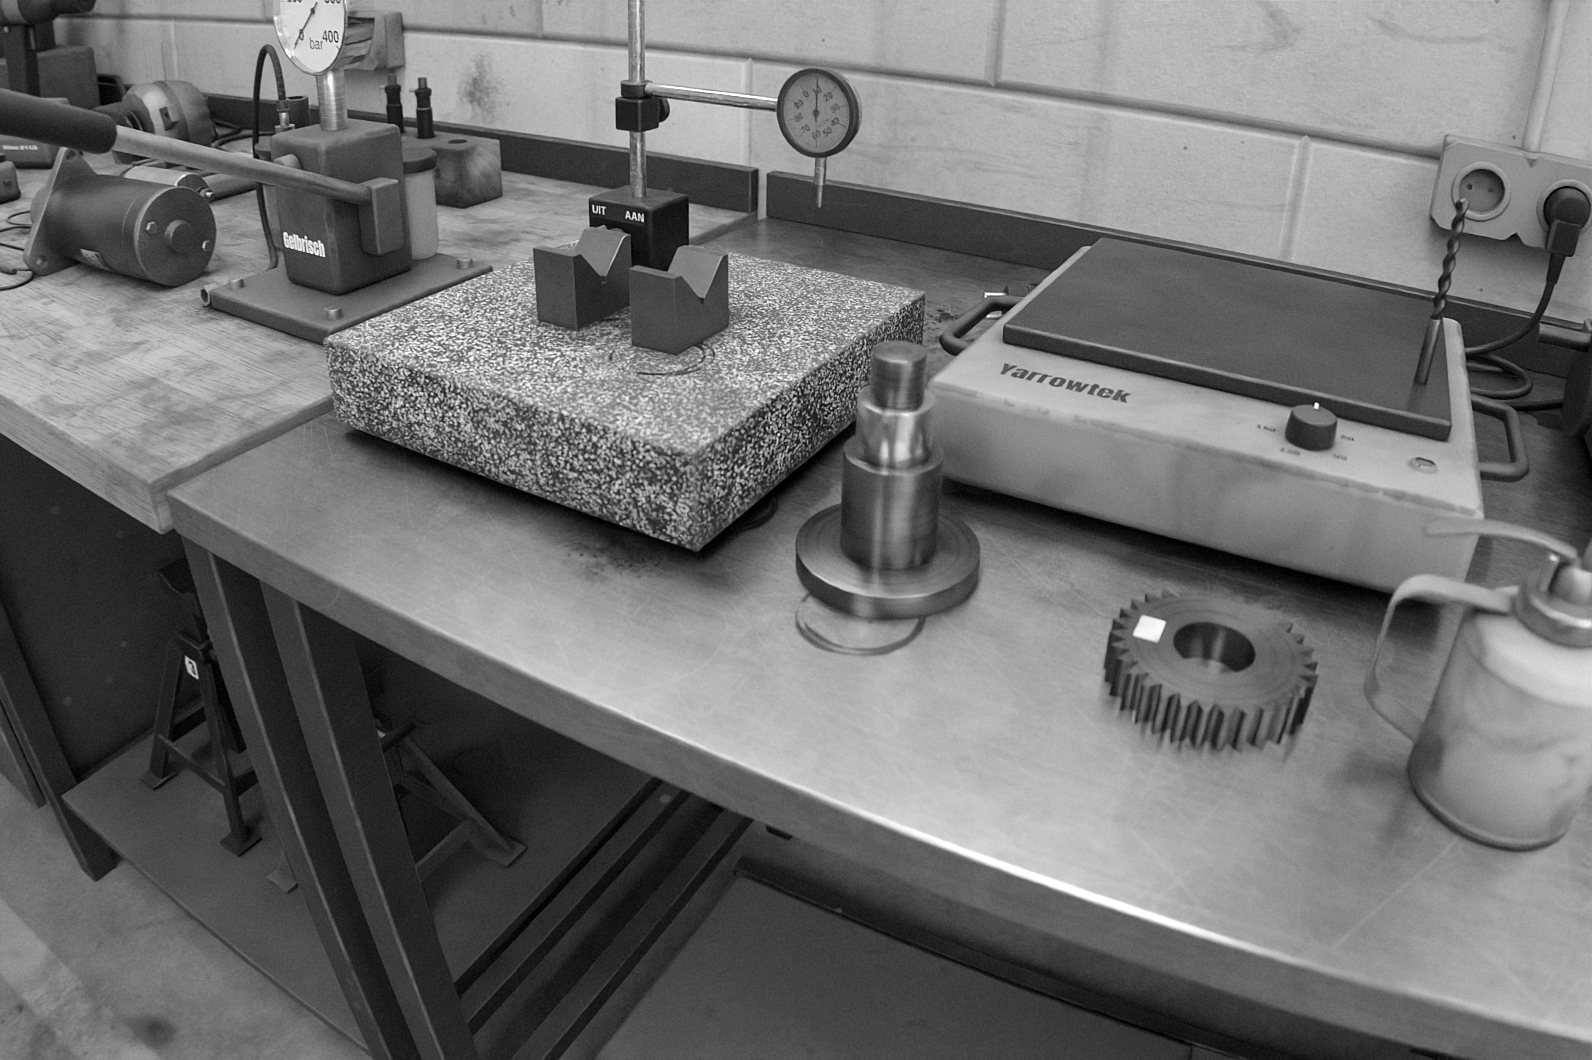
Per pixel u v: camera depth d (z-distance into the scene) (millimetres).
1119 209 1060
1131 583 584
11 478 1103
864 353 720
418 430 635
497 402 595
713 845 1308
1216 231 1029
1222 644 519
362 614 522
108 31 1663
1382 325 740
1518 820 403
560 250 676
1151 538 629
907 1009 1140
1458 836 416
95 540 1231
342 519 577
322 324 791
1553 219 834
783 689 485
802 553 565
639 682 480
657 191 804
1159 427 592
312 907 825
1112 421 597
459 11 1306
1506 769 398
